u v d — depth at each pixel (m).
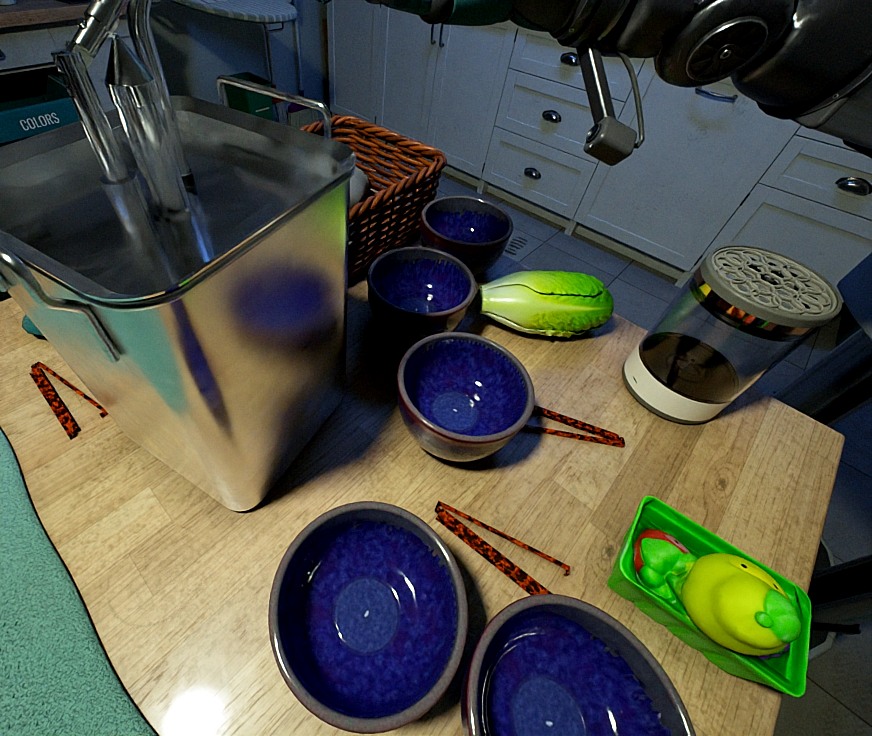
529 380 0.372
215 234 0.234
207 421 0.245
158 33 2.236
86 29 0.177
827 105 0.280
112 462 0.384
